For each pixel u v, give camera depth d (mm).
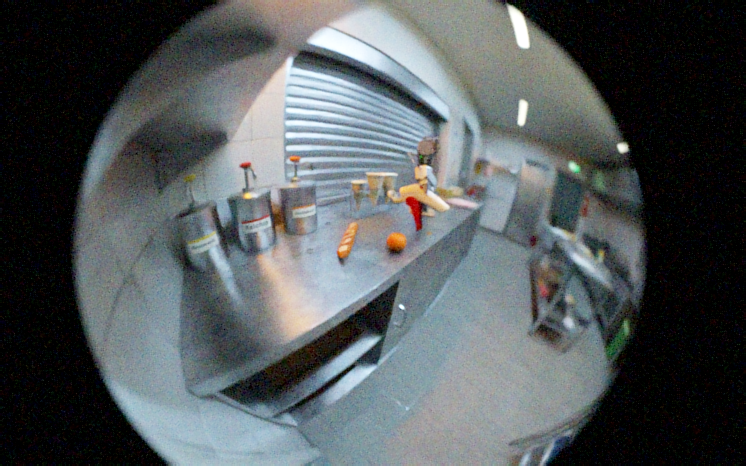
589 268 519
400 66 778
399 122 1211
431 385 866
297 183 559
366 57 603
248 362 205
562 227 2389
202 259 366
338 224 729
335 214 849
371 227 712
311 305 334
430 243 604
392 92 1034
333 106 789
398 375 958
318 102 723
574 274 1800
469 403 686
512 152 2819
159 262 222
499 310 1399
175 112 94
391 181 887
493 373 836
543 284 1354
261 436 221
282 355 256
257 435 210
